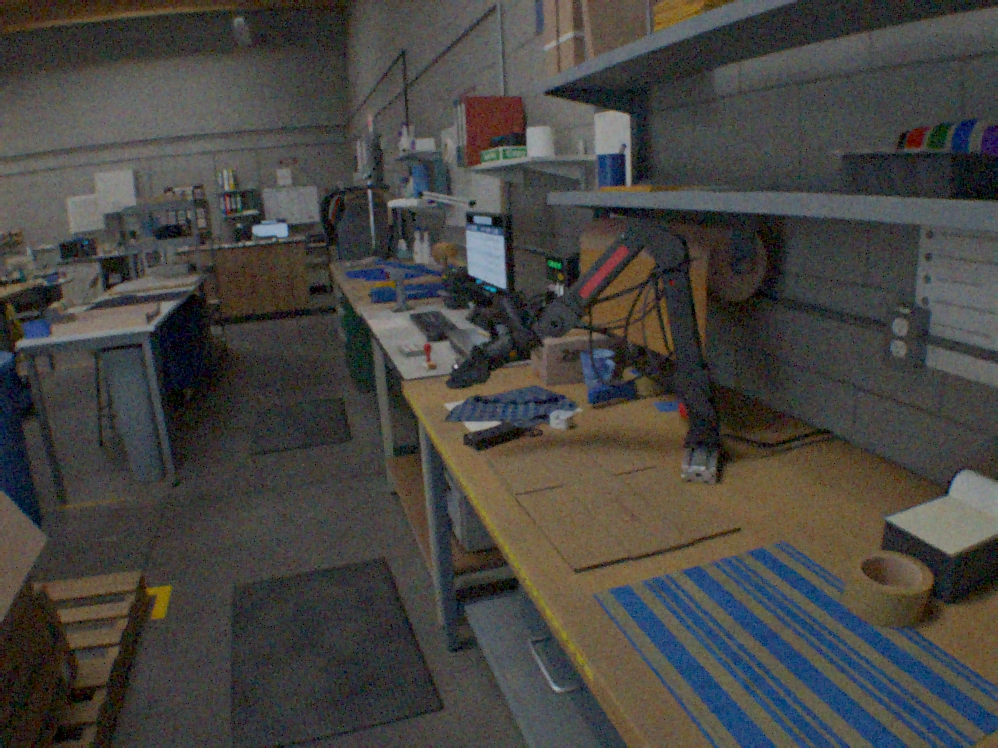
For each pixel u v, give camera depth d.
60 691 1.571
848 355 1.293
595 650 0.749
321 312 8.412
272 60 9.596
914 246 1.099
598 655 0.740
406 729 1.743
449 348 2.251
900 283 1.141
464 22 3.553
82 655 1.996
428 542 2.378
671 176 1.835
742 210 1.076
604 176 1.774
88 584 2.210
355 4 8.112
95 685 1.691
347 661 2.019
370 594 2.387
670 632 0.771
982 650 0.667
